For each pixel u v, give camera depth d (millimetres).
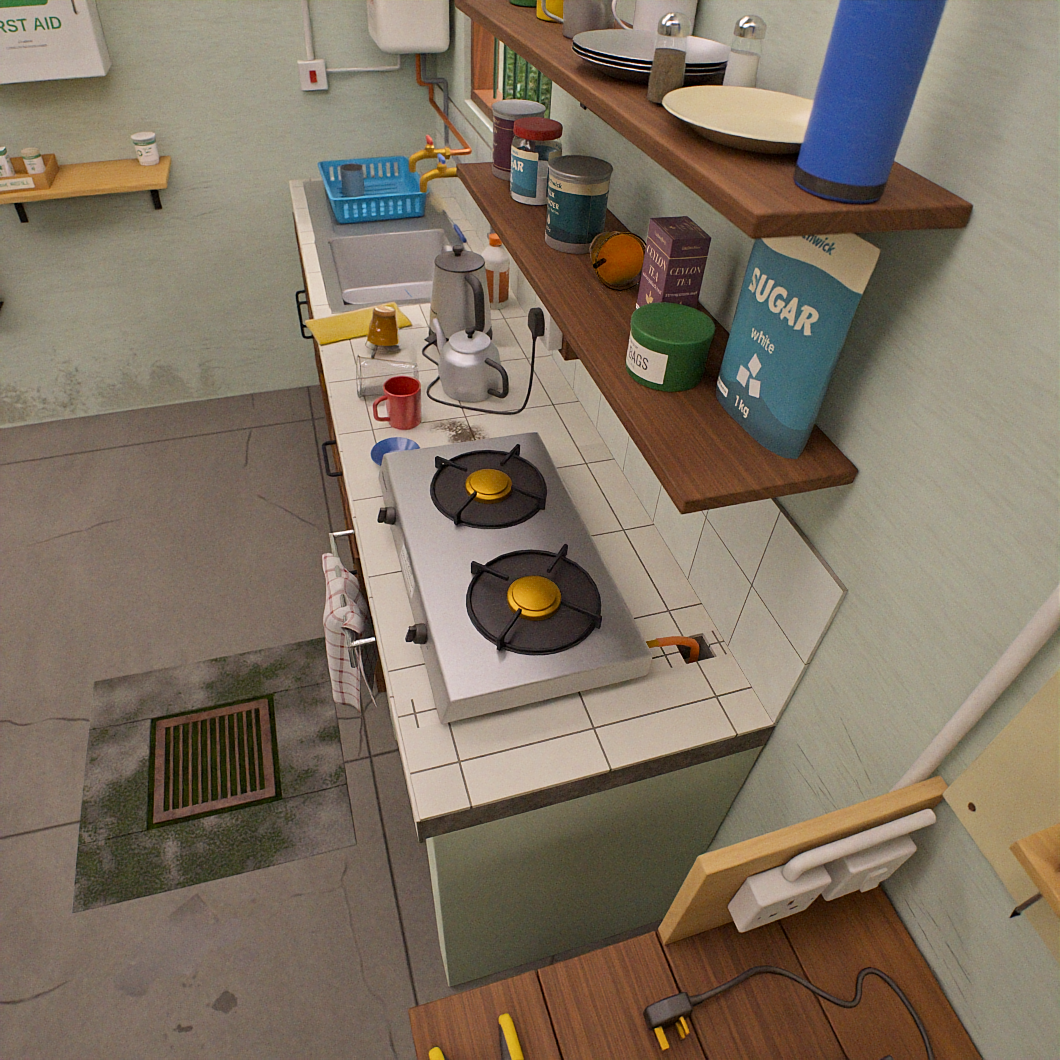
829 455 844
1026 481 626
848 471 826
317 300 1945
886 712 857
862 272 677
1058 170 544
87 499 2591
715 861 704
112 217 2475
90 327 2706
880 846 768
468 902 1232
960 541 709
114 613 2237
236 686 2077
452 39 2207
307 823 1808
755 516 1047
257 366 3027
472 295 1709
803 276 732
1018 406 621
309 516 2588
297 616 2271
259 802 1843
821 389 771
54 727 1949
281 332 2958
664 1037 757
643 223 1234
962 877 774
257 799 1844
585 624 1117
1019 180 578
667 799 1174
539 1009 794
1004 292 613
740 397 853
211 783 1868
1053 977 671
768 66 850
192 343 2874
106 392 2899
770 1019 795
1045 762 629
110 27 2109
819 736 999
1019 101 562
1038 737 633
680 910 777
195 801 1833
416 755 1029
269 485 2693
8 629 2169
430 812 971
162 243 2586
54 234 2451
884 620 836
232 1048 1455
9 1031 1438
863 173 576
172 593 2307
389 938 1631
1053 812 628
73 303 2627
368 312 1888
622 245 1084
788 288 751
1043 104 544
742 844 717
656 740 1066
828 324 721
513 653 1075
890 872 805
